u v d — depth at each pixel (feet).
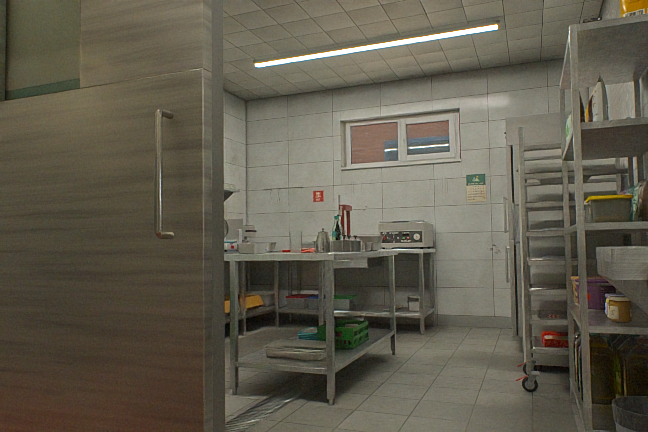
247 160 22.032
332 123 20.666
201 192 3.844
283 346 11.449
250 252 10.339
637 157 9.270
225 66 17.987
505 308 18.000
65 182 4.349
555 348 10.130
